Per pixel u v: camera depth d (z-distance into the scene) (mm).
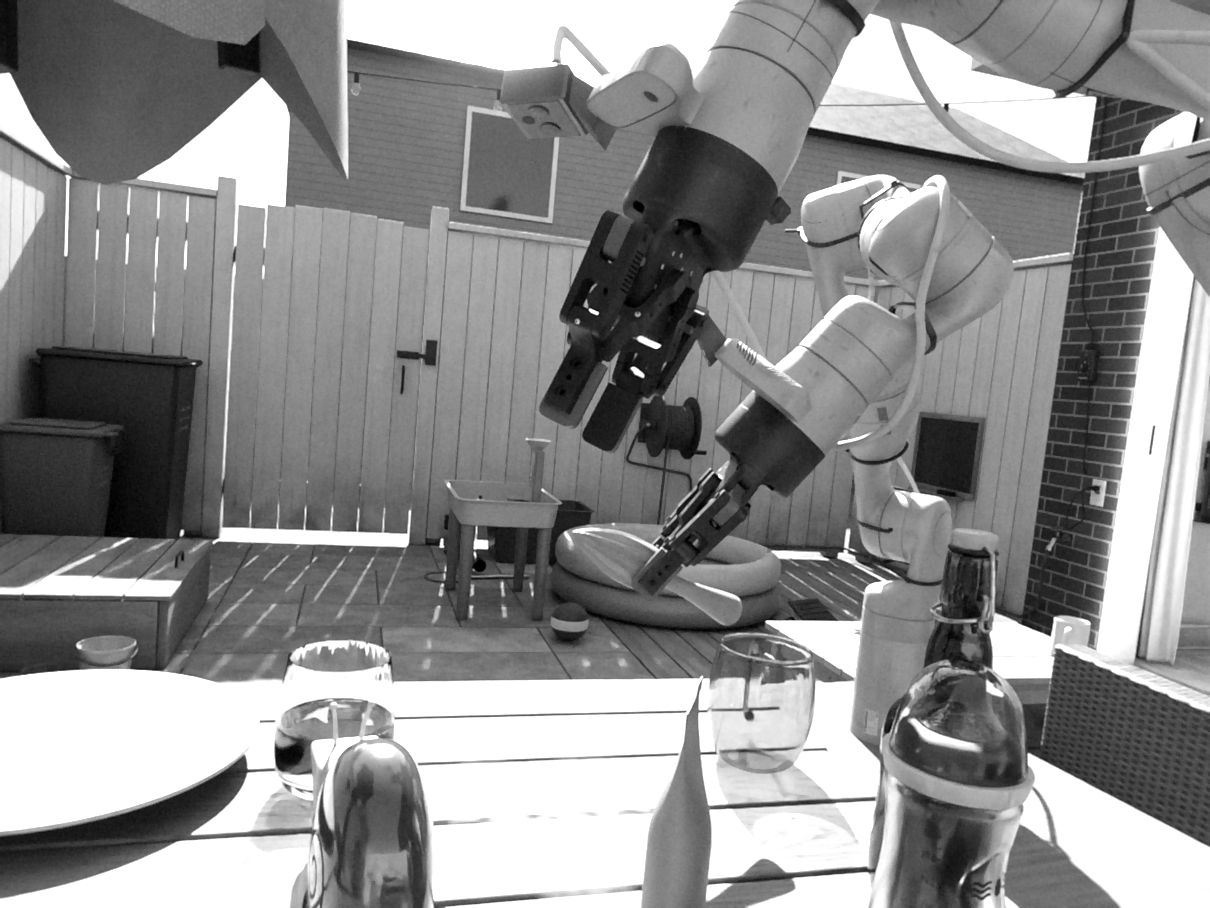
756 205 464
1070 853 914
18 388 3883
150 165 533
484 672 3035
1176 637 3893
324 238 4713
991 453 4578
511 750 722
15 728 666
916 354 632
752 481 643
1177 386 3895
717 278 705
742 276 5397
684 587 697
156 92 523
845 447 678
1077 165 528
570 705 832
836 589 4895
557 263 5072
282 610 3542
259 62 459
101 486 3678
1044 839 938
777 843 613
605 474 5301
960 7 497
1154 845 949
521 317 5050
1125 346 3826
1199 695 1797
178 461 4237
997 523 4505
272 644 3126
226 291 4607
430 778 661
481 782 662
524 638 3463
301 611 3554
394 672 2956
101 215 4411
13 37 492
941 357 5018
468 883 532
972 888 421
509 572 4565
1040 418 4268
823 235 924
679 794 449
